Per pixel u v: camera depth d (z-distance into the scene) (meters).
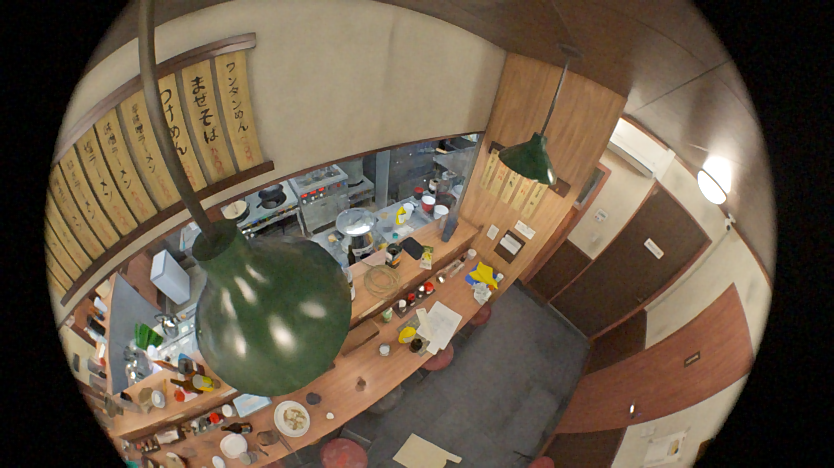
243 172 0.464
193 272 1.928
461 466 1.070
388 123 0.744
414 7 0.423
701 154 0.258
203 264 0.129
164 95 0.184
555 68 0.724
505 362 1.834
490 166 1.311
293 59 0.381
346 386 0.949
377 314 1.287
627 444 0.391
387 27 0.465
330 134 0.617
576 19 0.188
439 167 4.628
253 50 0.294
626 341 1.301
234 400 0.673
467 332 2.065
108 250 0.168
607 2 0.082
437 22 0.536
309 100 0.495
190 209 0.112
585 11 0.142
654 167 0.833
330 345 0.211
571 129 0.833
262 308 0.171
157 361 0.403
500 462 1.068
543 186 1.085
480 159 1.378
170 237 1.620
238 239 0.157
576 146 0.853
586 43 0.272
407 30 0.508
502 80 0.983
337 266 0.291
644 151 0.860
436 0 0.339
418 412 1.448
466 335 2.039
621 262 1.475
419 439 1.259
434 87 0.760
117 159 0.140
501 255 1.509
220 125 0.346
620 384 0.955
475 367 1.792
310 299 0.216
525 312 2.286
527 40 0.497
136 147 0.181
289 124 0.501
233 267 0.152
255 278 0.175
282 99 0.439
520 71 0.875
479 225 1.644
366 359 1.082
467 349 1.928
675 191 0.806
